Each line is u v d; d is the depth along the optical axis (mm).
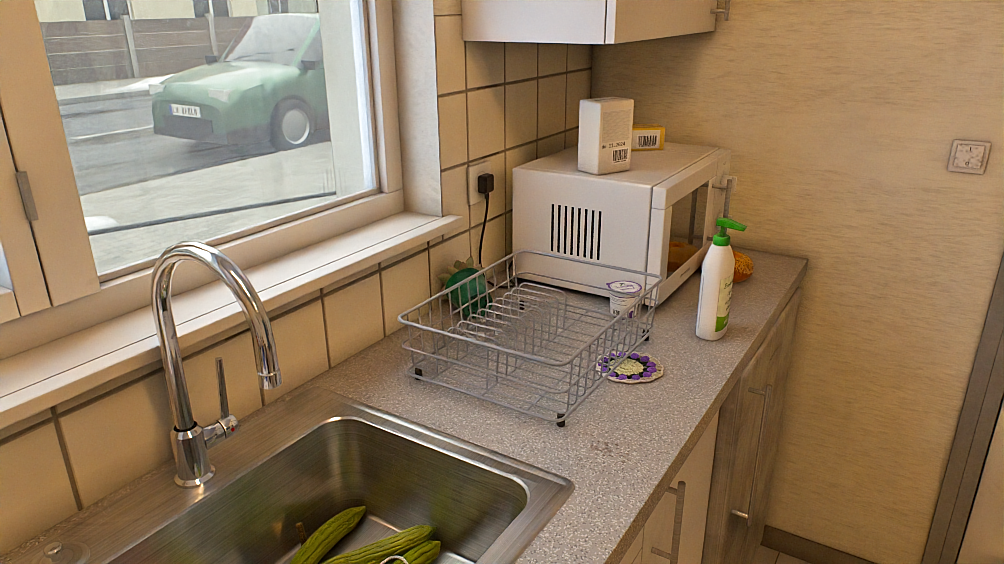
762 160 1785
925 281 1674
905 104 1584
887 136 1622
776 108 1730
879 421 1834
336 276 1205
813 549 2041
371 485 1149
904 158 1618
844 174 1695
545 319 1471
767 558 2081
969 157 1537
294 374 1211
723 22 1733
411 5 1363
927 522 1850
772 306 1524
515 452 1040
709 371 1261
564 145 1900
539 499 938
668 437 1073
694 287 1628
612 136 1480
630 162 1612
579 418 1123
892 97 1593
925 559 1874
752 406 1504
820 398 1898
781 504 2059
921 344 1722
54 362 899
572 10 1288
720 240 1321
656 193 1408
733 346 1351
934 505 1826
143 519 908
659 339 1381
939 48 1518
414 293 1456
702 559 1562
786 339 1739
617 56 1901
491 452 1034
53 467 888
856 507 1940
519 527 889
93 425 923
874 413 1834
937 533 1835
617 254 1497
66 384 850
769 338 1537
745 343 1362
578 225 1525
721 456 1455
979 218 1577
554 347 1353
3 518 849
